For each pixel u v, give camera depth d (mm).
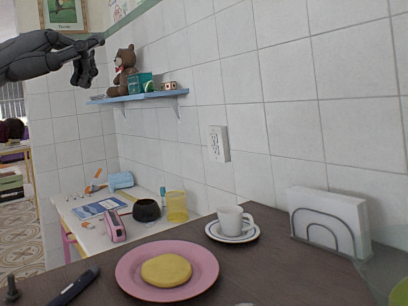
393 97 549
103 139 1809
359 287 477
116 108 1792
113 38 1712
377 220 595
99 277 589
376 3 556
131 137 1640
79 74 331
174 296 482
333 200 572
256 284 513
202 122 1063
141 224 1111
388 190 572
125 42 1572
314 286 491
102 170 1796
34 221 2900
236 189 946
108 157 1816
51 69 272
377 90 570
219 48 944
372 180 595
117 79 1434
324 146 675
